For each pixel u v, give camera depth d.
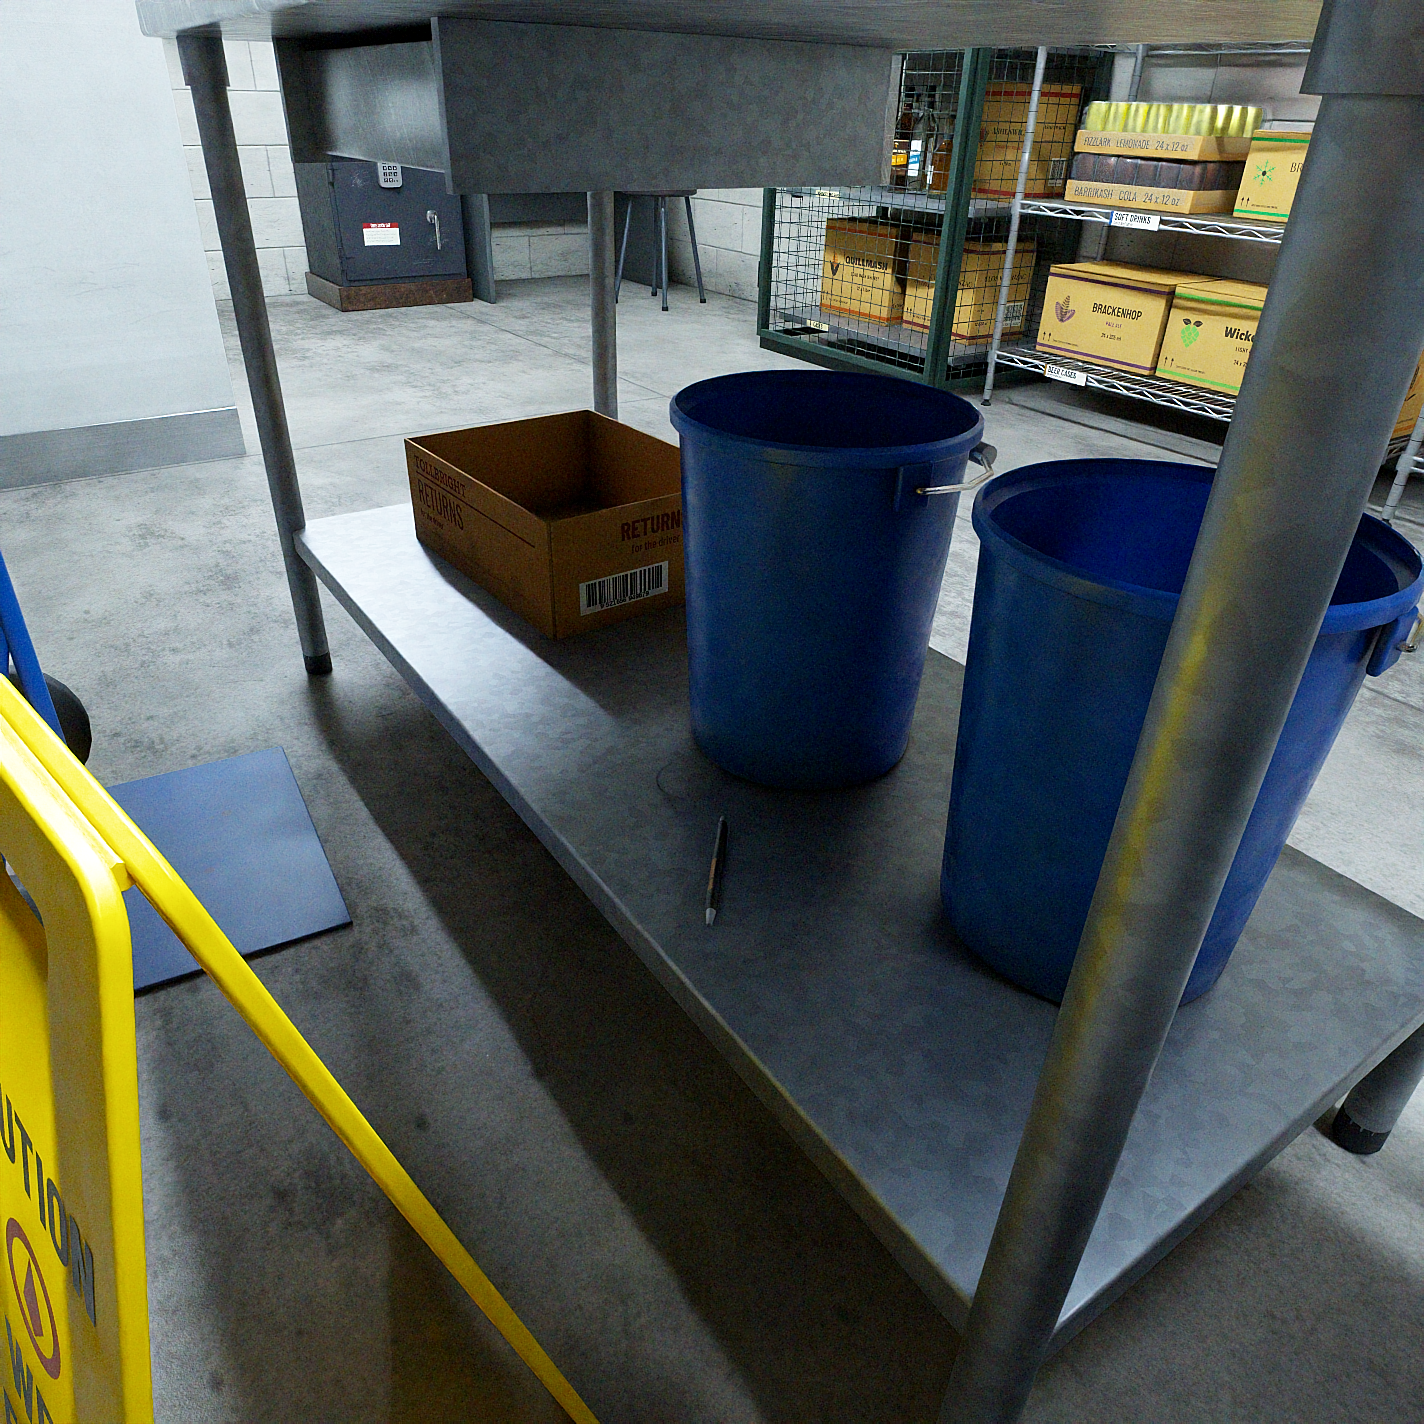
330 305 4.435
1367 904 0.841
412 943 1.116
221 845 1.240
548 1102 0.943
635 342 3.919
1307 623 0.300
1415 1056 0.844
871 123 1.081
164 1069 0.963
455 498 1.319
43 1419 0.499
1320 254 0.255
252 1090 0.945
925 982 0.754
